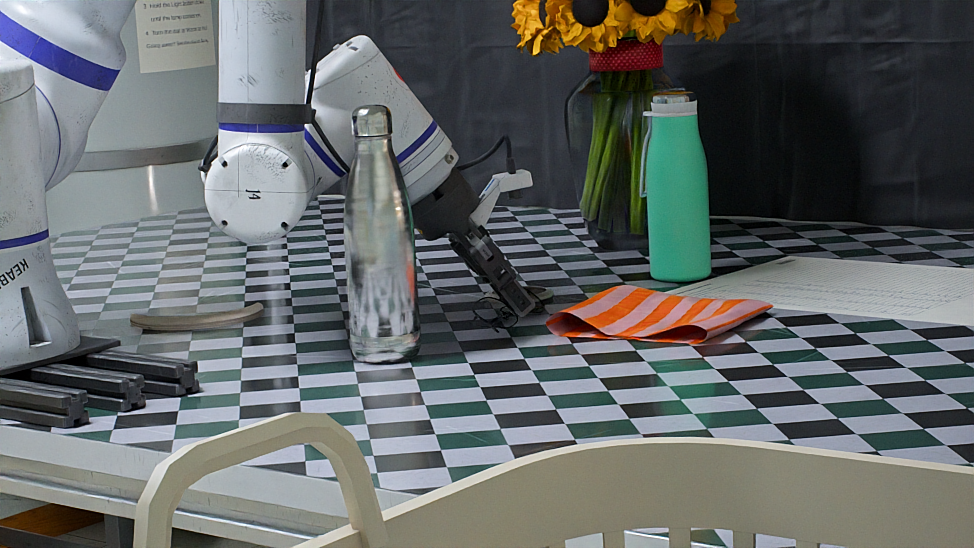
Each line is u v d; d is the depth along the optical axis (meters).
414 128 2.181
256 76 2.033
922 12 2.687
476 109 3.181
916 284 2.340
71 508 4.678
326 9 3.364
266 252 2.844
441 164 2.196
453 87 3.217
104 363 2.031
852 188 2.816
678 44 2.927
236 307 2.434
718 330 2.094
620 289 2.253
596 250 2.705
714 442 0.713
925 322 2.129
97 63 2.160
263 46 2.029
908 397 1.812
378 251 2.042
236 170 2.023
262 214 2.031
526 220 3.012
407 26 3.254
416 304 2.075
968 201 2.703
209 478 1.737
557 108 3.079
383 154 2.044
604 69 2.651
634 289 2.256
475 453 1.702
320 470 1.675
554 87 3.075
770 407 1.803
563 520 0.711
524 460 0.703
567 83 3.068
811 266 2.494
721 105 2.917
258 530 1.724
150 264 2.795
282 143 2.051
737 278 2.440
